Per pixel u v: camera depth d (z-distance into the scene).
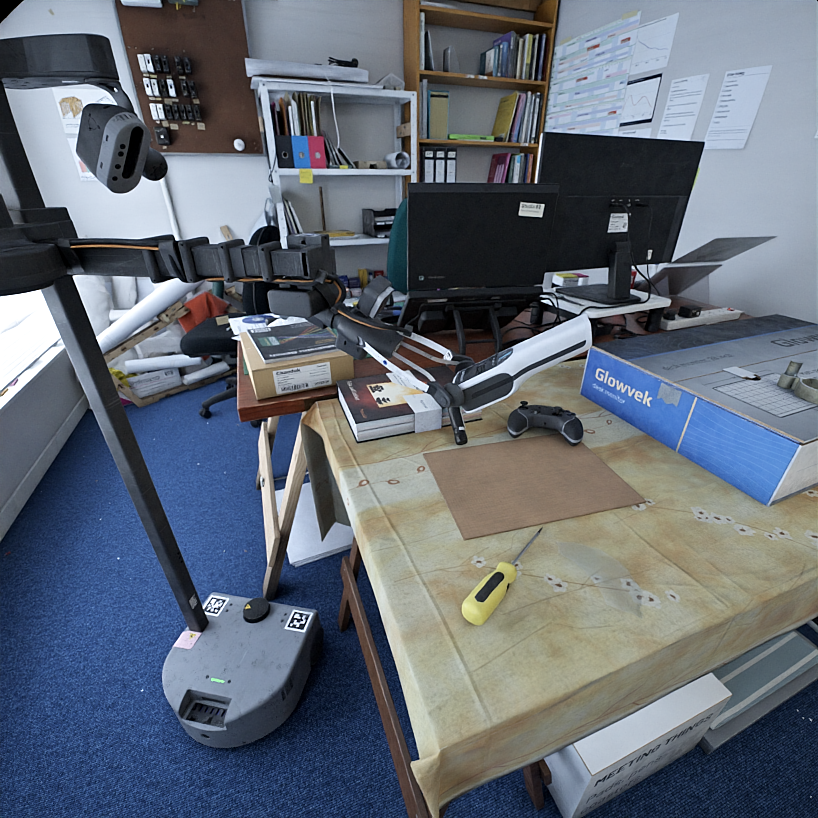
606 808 0.938
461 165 3.103
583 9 2.460
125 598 1.404
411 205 1.062
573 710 0.483
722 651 0.585
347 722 1.086
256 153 2.569
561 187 1.238
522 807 0.939
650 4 2.076
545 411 0.895
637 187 1.343
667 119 2.107
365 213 2.912
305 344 1.113
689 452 0.827
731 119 1.834
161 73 2.250
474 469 0.796
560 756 0.886
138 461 0.867
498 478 0.772
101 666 1.207
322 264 0.583
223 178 2.634
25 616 1.343
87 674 1.187
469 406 0.644
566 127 2.753
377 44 2.585
